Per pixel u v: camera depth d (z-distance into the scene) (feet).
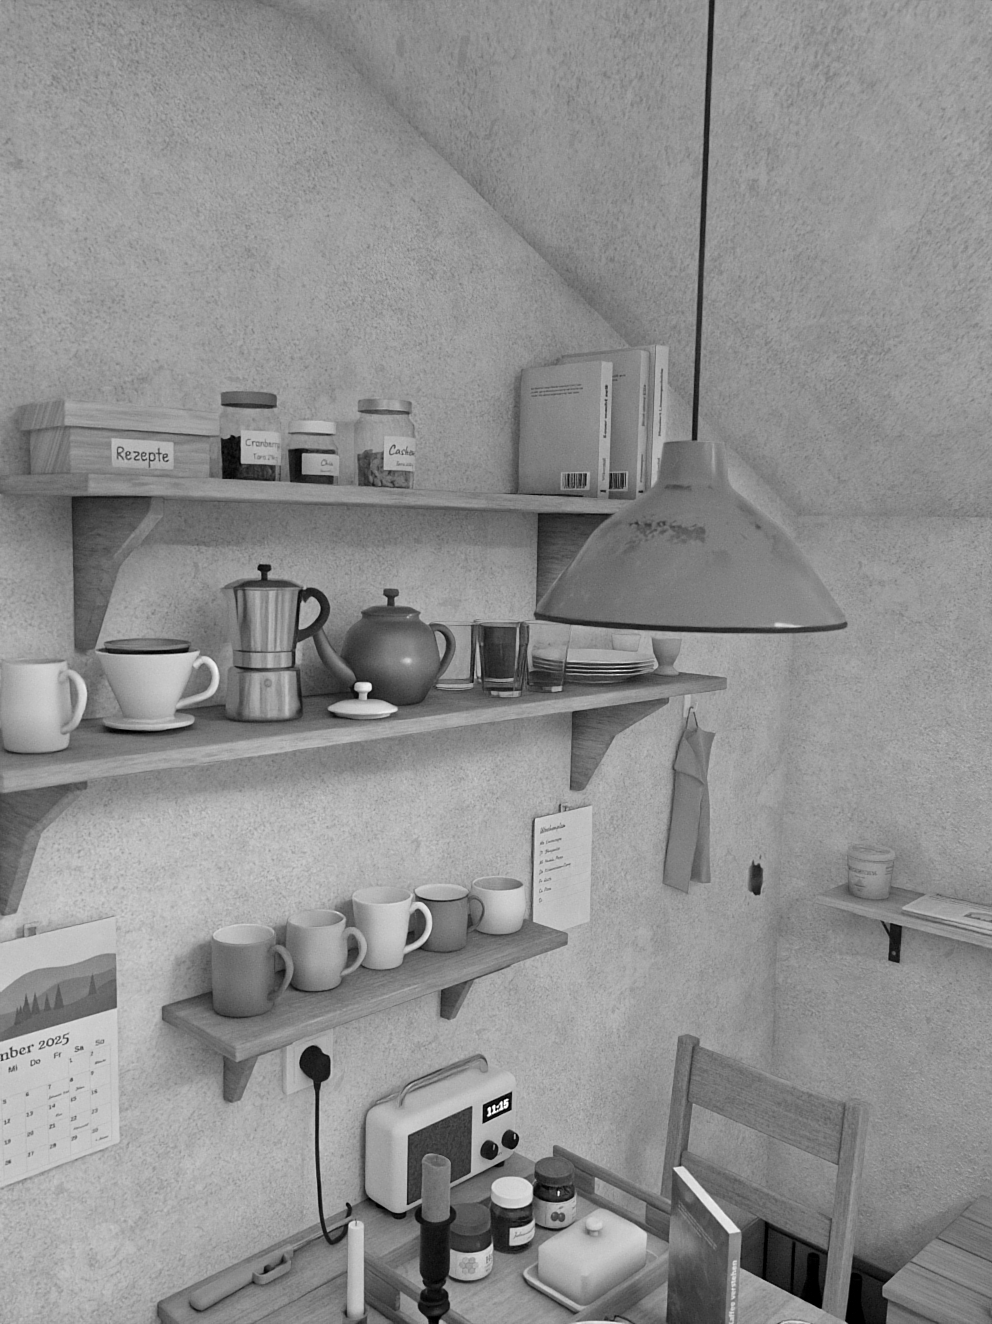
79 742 4.168
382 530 5.662
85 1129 4.803
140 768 3.988
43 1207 4.743
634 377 5.968
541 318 6.302
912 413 6.537
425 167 5.643
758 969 8.514
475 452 6.050
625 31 4.567
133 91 4.578
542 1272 5.277
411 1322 4.982
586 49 4.724
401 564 5.767
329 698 5.352
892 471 7.253
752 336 6.324
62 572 4.555
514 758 6.471
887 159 4.760
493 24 4.760
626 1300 5.158
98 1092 4.830
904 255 5.288
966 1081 7.749
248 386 5.064
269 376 5.134
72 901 4.710
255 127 4.972
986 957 7.605
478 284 5.957
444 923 5.708
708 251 5.734
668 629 3.405
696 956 7.927
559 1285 5.209
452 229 5.800
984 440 6.560
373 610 5.159
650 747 7.345
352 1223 4.797
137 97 4.592
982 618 7.483
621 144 5.199
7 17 4.220
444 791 6.116
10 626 4.431
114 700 4.758
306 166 5.169
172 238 4.751
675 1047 7.849
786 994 8.644
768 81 4.571
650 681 6.205
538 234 6.069
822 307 5.866
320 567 5.423
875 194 4.975
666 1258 5.353
